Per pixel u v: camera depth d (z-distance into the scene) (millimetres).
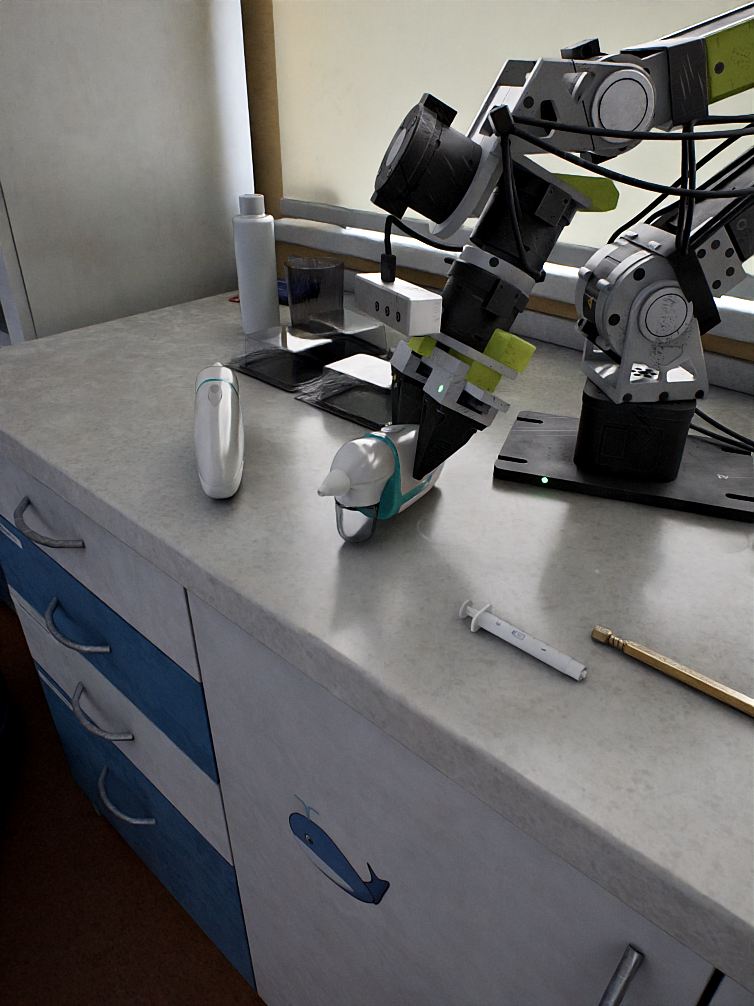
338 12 929
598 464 590
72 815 1290
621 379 542
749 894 299
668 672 405
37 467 661
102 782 1001
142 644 715
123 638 748
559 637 437
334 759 525
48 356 865
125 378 803
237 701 606
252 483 599
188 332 945
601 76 432
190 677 661
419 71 883
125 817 954
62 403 742
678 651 427
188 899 1000
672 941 351
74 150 922
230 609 496
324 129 1021
